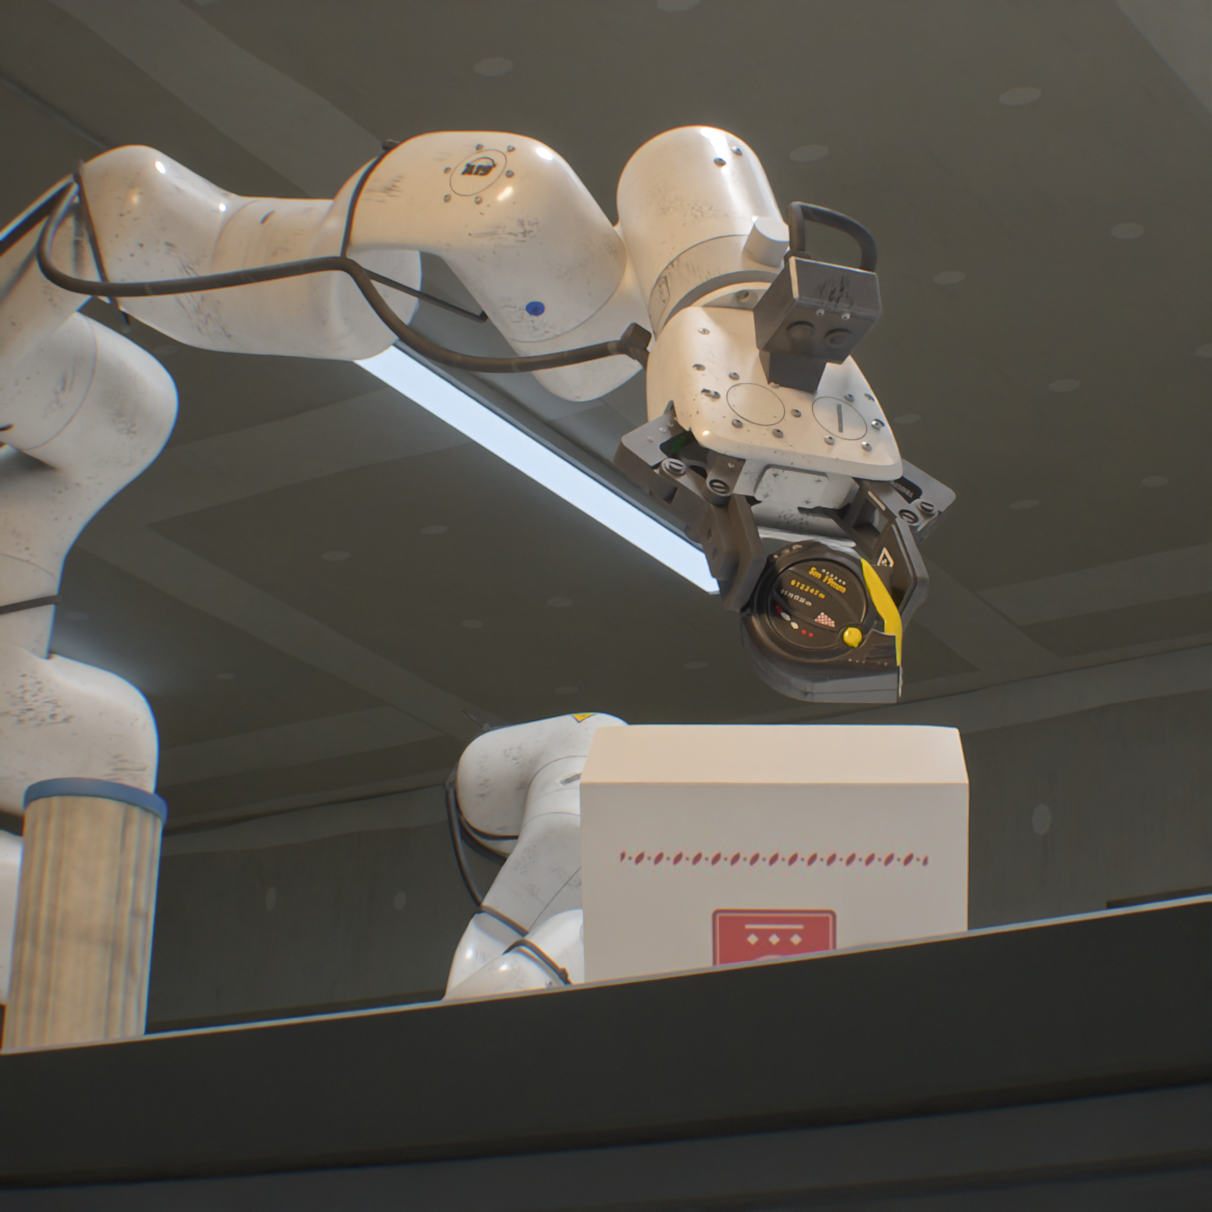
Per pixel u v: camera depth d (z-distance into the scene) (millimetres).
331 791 6471
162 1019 6582
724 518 1141
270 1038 534
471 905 6221
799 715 5914
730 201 1286
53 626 5529
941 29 3527
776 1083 470
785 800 971
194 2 3485
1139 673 5563
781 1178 474
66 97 3694
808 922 978
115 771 1516
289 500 4929
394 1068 515
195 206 1439
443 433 4662
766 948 980
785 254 1201
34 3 3482
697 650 5573
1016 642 5502
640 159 1329
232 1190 538
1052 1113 452
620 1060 489
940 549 5080
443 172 1306
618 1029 491
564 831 1948
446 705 5902
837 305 1170
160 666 5727
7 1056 571
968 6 3477
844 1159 469
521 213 1278
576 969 1797
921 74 3626
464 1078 505
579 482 4703
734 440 1166
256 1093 531
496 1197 504
